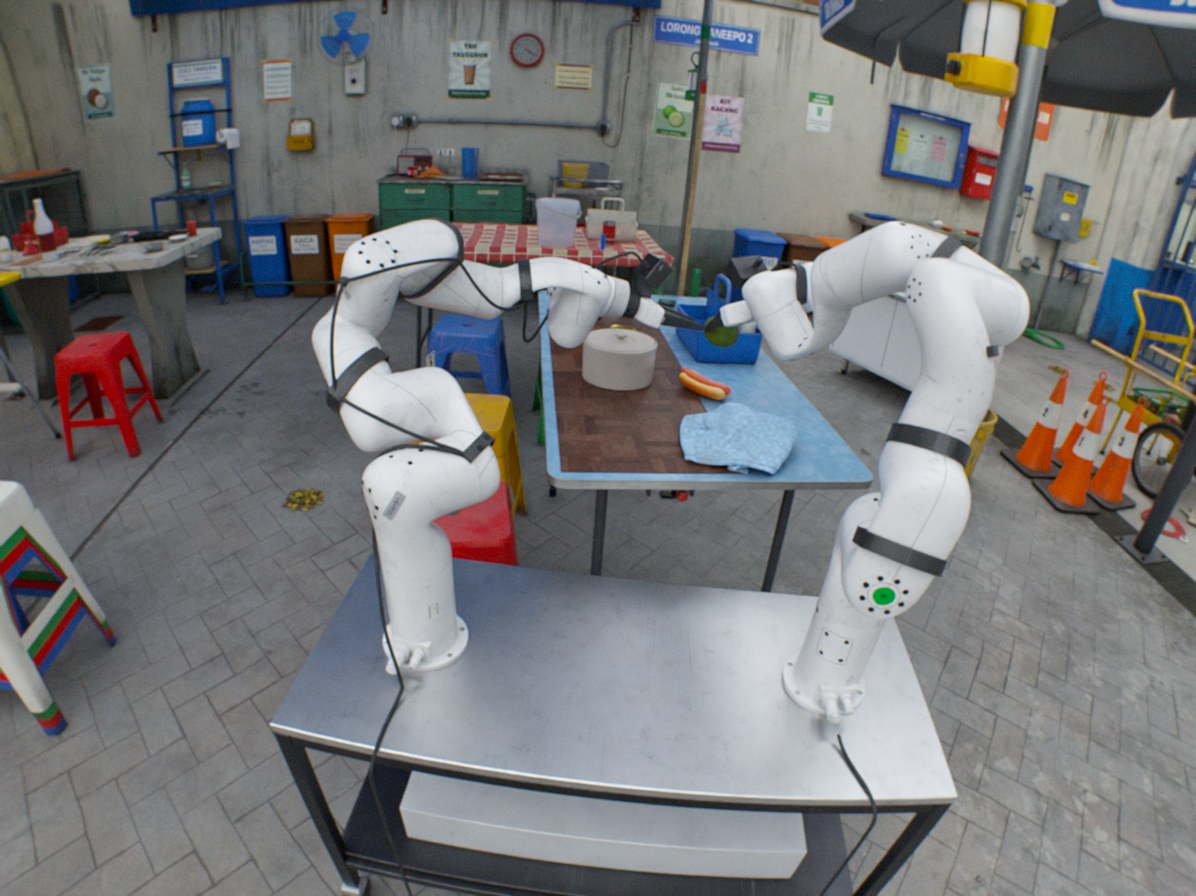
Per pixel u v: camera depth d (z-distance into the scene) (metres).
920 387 0.654
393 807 1.027
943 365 0.613
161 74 3.770
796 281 0.957
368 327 0.878
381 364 0.812
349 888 0.983
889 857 0.805
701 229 4.845
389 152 4.323
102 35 3.561
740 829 0.941
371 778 0.716
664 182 4.643
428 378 0.821
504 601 1.003
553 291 1.097
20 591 1.389
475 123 4.297
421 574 0.797
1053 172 4.785
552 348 1.601
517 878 0.935
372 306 0.843
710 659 0.922
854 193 4.795
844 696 0.822
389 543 0.771
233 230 4.431
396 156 4.344
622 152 4.506
